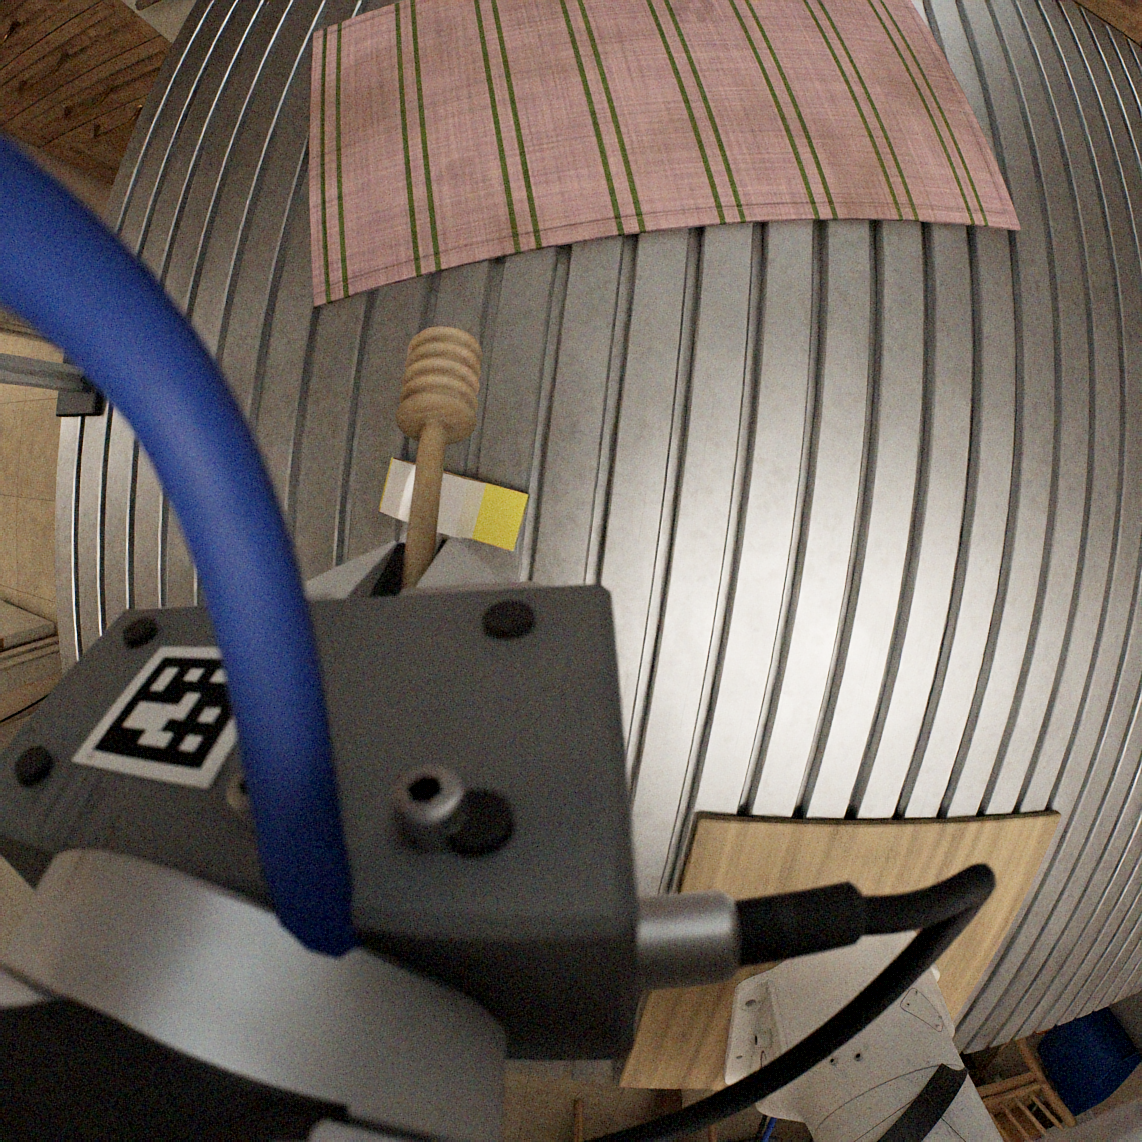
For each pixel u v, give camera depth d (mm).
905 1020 253
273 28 310
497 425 338
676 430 341
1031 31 244
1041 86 257
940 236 295
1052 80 253
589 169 309
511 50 300
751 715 345
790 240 308
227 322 353
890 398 314
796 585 338
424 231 323
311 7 305
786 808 350
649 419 330
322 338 340
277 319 341
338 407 345
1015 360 301
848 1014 56
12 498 1281
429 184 318
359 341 340
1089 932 341
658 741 352
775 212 302
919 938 54
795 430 323
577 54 297
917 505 330
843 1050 254
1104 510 304
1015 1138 648
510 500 328
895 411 315
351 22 303
